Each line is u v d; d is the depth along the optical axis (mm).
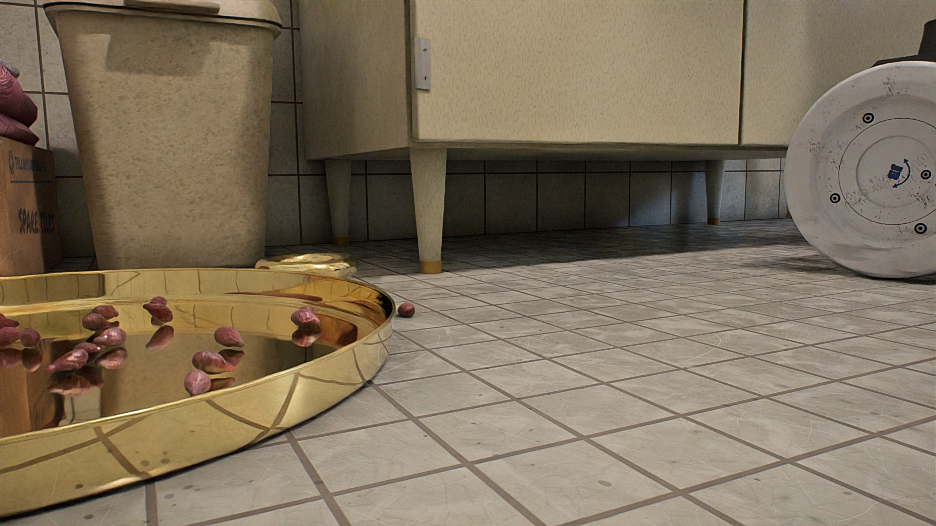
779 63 817
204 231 730
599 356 366
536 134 672
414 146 635
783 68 822
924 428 257
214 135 717
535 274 680
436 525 190
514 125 660
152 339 414
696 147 798
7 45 828
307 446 247
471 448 243
